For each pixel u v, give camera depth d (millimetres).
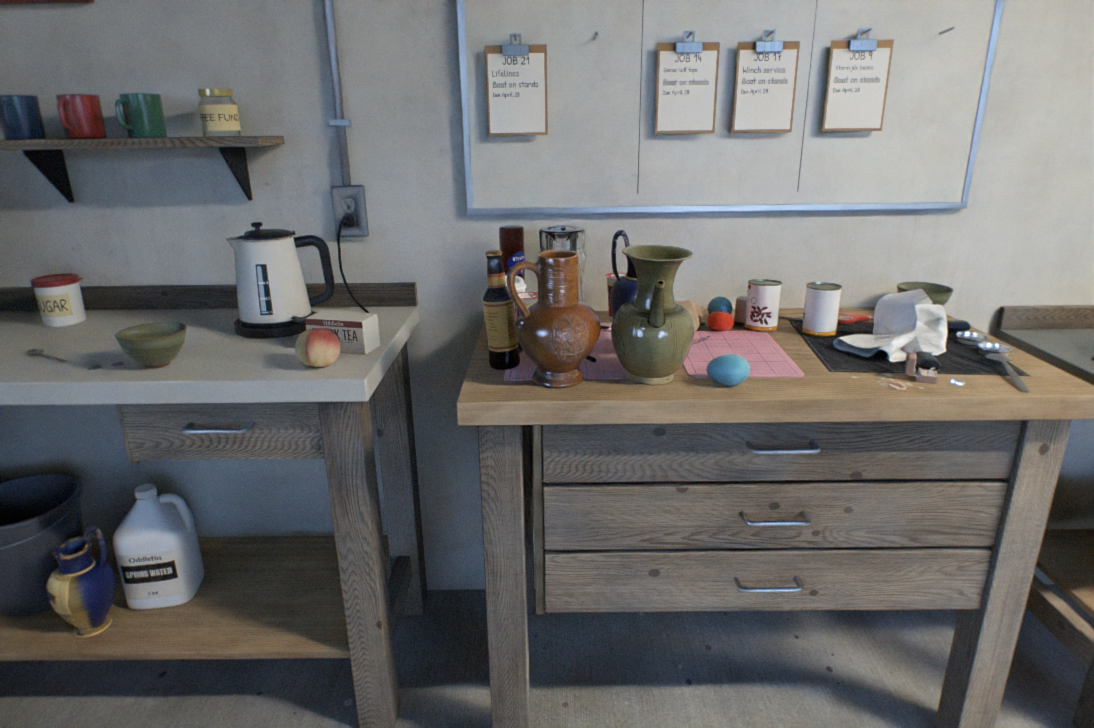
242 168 1667
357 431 1369
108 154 1695
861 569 1401
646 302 1258
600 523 1368
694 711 1658
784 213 1736
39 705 1701
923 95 1629
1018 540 1364
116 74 1636
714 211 1715
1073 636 1633
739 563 1397
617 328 1274
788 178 1691
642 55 1603
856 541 1380
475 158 1678
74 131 1554
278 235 1519
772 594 1421
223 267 1784
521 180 1694
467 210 1715
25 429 1934
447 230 1752
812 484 1342
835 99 1614
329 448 1381
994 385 1275
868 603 1428
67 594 1543
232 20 1598
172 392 1301
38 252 1773
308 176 1710
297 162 1700
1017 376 1290
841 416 1236
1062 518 2015
